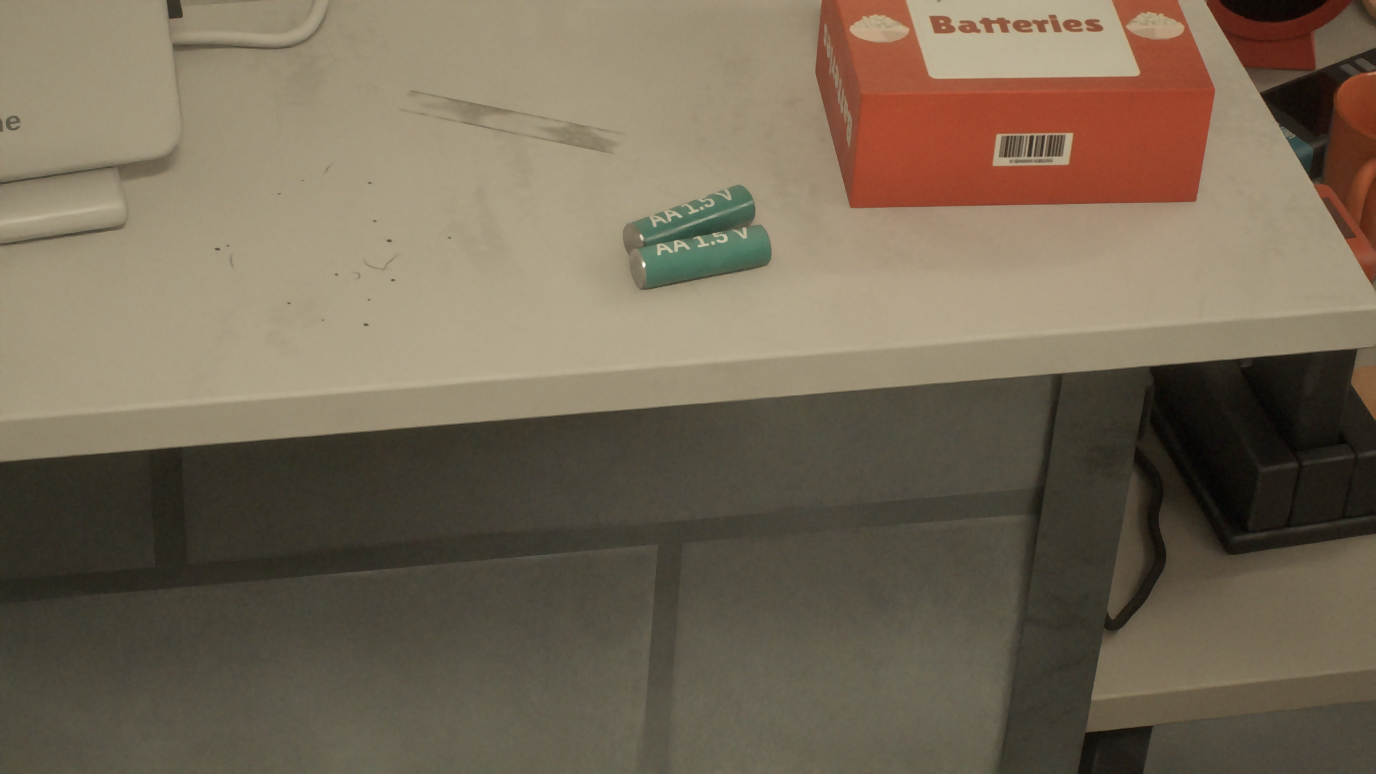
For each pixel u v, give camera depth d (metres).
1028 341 1.194
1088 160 1.244
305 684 1.571
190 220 1.220
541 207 1.237
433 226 1.224
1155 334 1.204
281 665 1.561
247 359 1.158
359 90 1.290
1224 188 1.269
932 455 1.560
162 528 1.499
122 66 1.188
